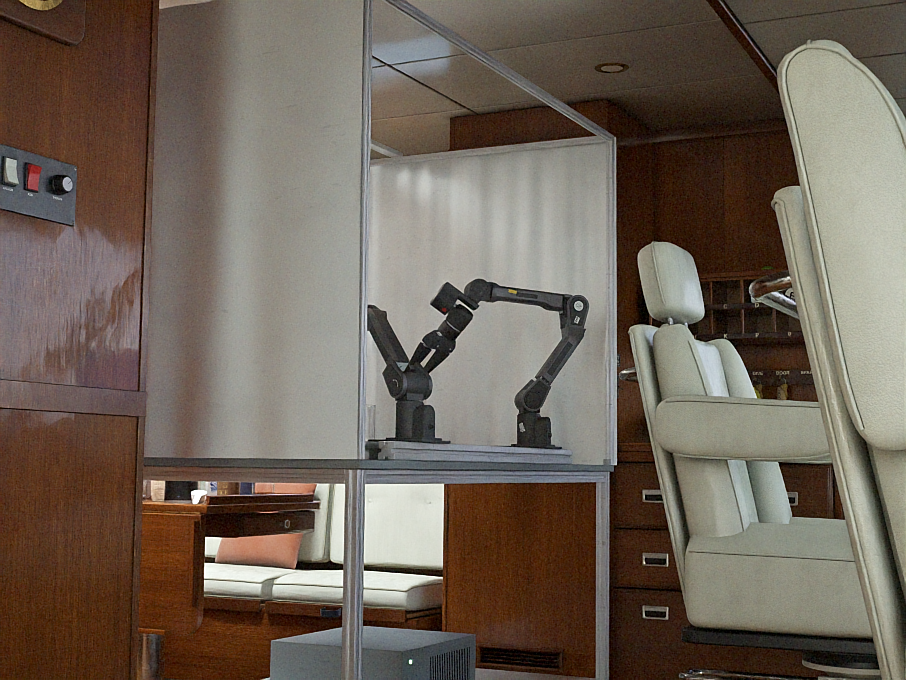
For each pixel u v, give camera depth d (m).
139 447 2.329
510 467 3.370
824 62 1.458
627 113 4.634
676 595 4.179
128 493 2.305
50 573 2.133
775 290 1.615
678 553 2.972
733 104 4.501
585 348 4.134
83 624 2.196
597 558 3.988
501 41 3.870
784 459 2.805
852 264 1.425
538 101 4.497
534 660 4.375
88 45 2.251
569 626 4.323
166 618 3.835
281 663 3.546
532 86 3.582
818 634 2.797
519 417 3.640
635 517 4.259
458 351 4.325
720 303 4.608
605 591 3.968
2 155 2.065
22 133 2.109
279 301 2.812
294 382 2.769
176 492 4.046
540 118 4.555
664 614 4.206
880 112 1.428
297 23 2.862
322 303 2.761
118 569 2.276
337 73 2.798
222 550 5.161
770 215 4.658
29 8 2.108
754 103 4.485
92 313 2.240
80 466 2.202
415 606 4.540
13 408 2.067
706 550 2.903
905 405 1.389
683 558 2.967
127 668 2.288
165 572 3.851
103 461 2.252
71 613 2.172
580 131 4.485
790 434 2.796
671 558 4.195
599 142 4.140
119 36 2.321
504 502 4.464
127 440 2.307
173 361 2.933
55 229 2.168
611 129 4.474
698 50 3.928
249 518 4.035
